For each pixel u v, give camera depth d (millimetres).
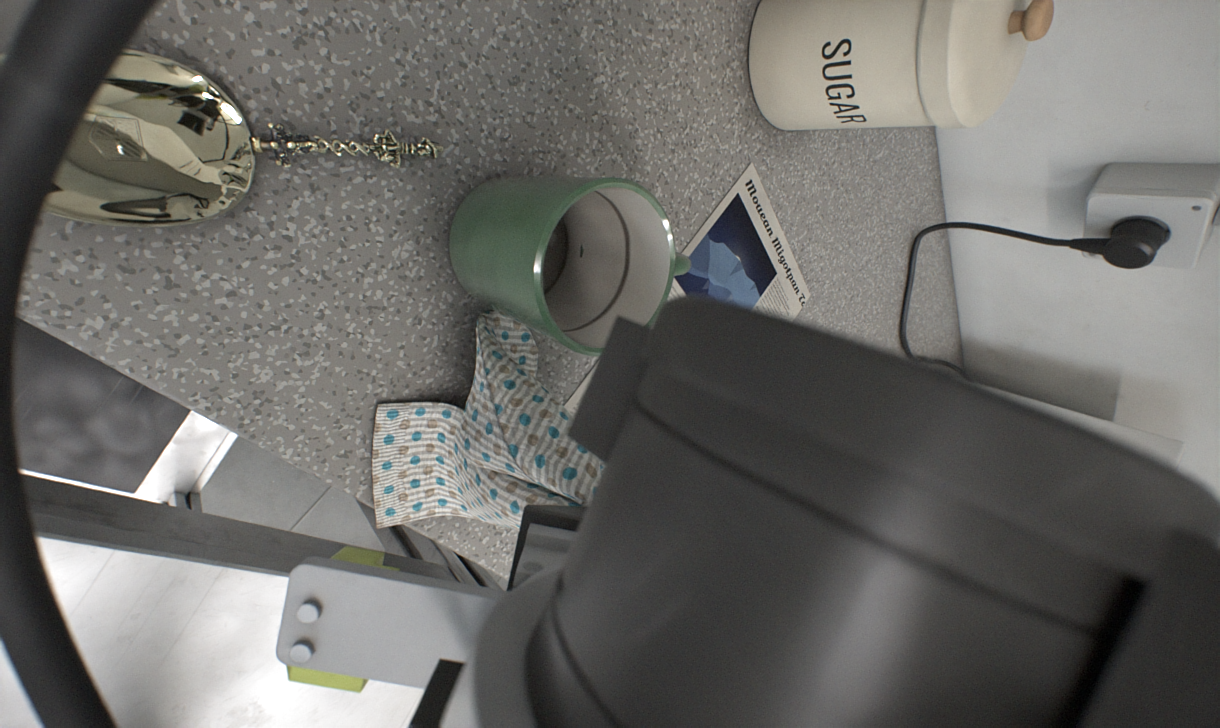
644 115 347
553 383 362
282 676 294
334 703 318
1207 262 528
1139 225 487
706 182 398
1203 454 716
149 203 205
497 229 246
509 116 292
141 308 219
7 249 51
